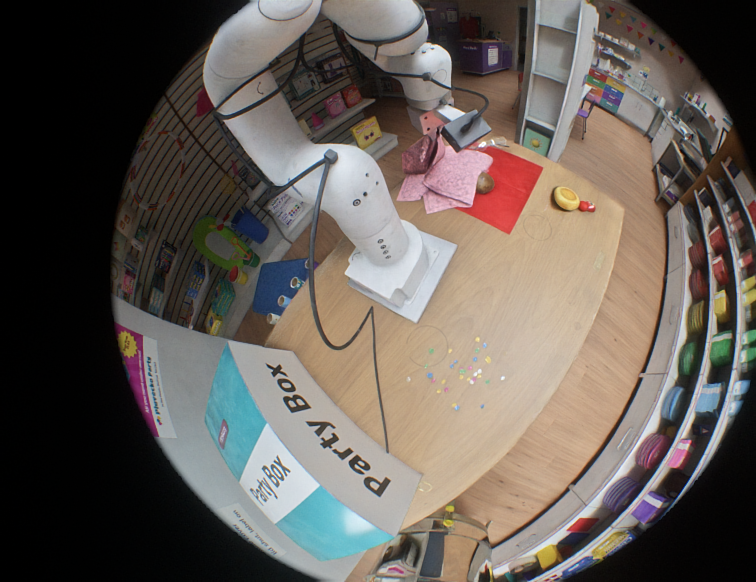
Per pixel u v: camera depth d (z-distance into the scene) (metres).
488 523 0.621
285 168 0.180
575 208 0.416
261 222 1.476
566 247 0.411
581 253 0.402
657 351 0.830
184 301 0.835
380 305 0.407
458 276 0.413
